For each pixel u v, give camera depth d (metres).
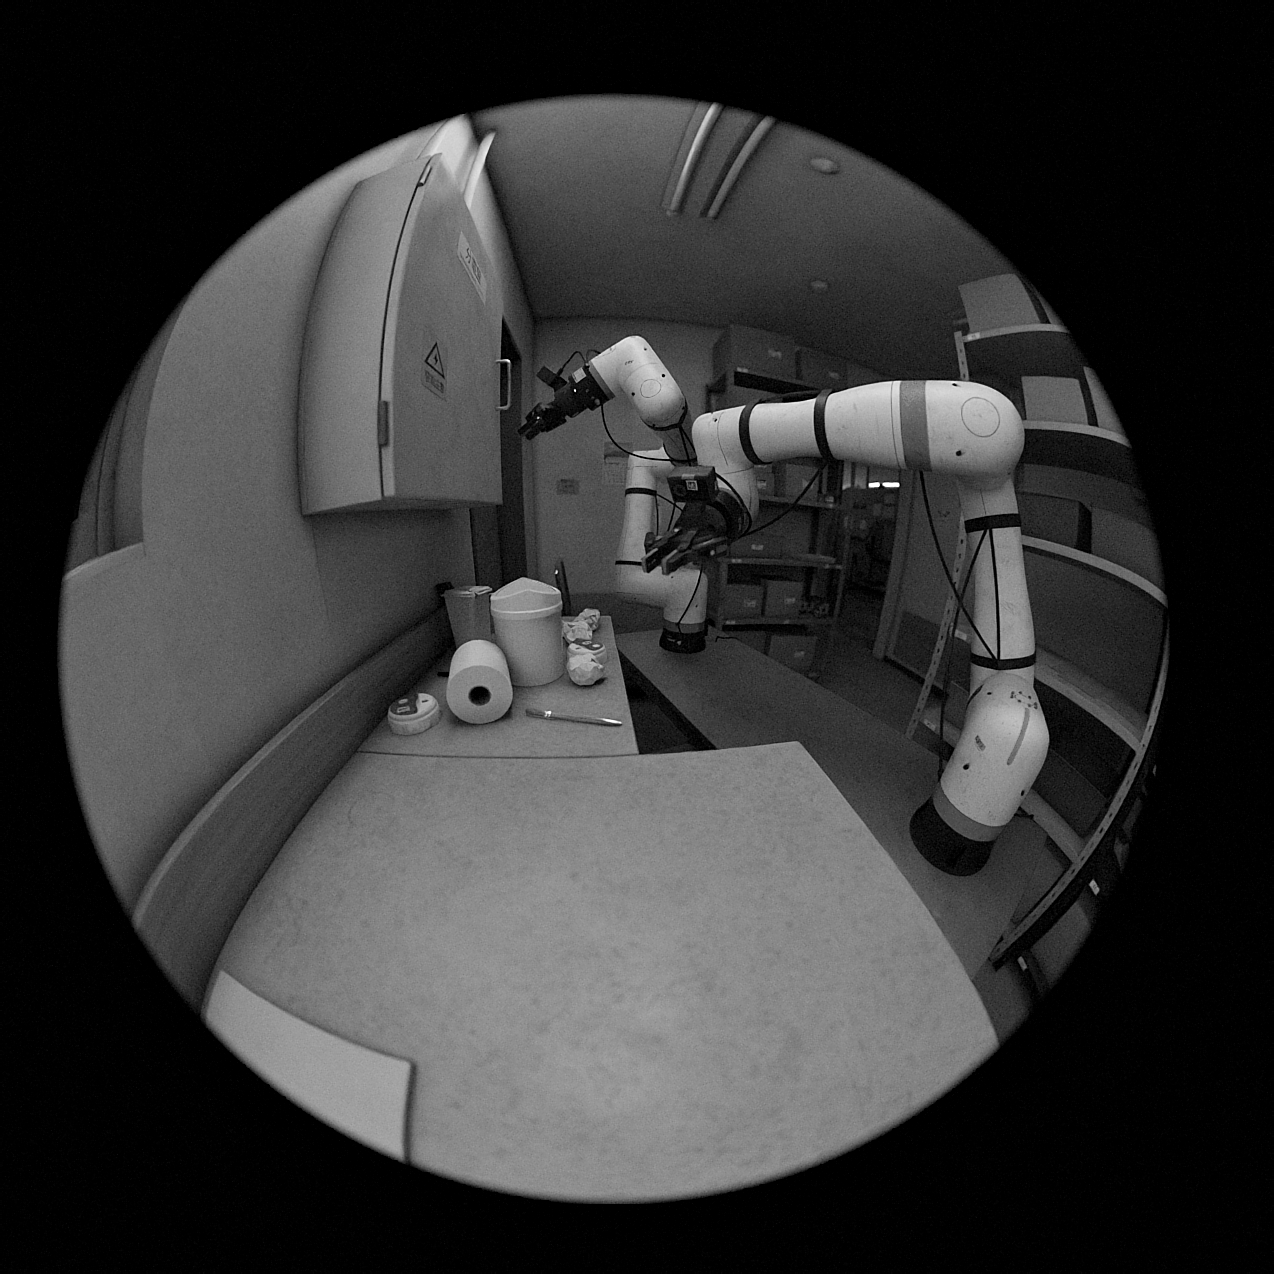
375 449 0.301
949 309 0.758
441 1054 0.112
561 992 0.167
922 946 0.151
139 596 0.113
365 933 0.182
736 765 0.391
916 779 0.495
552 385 0.677
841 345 1.617
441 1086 0.090
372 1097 0.061
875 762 0.558
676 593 1.033
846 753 0.593
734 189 0.542
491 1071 0.109
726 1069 0.111
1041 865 0.428
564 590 2.359
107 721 0.073
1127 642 0.509
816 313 1.330
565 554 2.269
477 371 0.528
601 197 0.661
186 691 0.166
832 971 0.160
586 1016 0.152
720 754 0.412
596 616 0.835
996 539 0.334
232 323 0.114
